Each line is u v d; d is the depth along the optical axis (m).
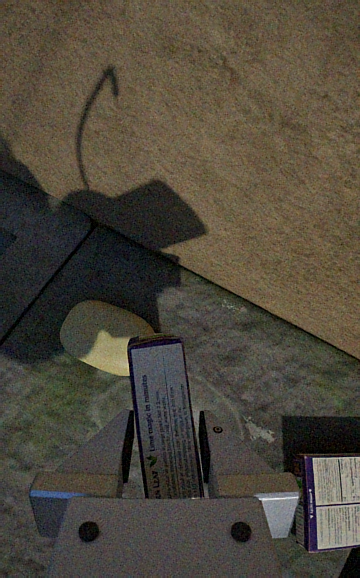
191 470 0.143
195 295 0.331
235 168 0.200
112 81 0.191
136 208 0.304
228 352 0.308
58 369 0.296
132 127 0.216
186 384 0.147
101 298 0.326
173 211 0.275
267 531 0.090
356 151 0.149
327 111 0.141
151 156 0.232
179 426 0.145
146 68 0.171
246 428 0.281
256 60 0.138
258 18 0.122
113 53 0.172
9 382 0.289
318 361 0.308
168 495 0.141
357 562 0.816
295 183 0.185
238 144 0.184
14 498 0.249
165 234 0.316
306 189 0.185
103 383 0.292
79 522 0.091
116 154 0.251
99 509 0.096
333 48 0.117
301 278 0.259
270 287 0.295
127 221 0.335
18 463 0.261
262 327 0.320
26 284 0.330
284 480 0.117
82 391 0.289
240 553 0.083
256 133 0.171
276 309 0.324
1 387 0.287
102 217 0.358
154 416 0.144
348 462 0.245
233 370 0.301
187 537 0.088
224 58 0.145
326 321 0.292
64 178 0.329
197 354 0.306
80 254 0.346
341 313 0.269
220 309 0.326
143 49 0.162
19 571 0.225
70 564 0.078
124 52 0.169
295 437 0.279
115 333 0.275
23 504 0.248
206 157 0.205
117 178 0.278
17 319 0.316
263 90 0.149
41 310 0.319
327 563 0.236
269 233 0.234
